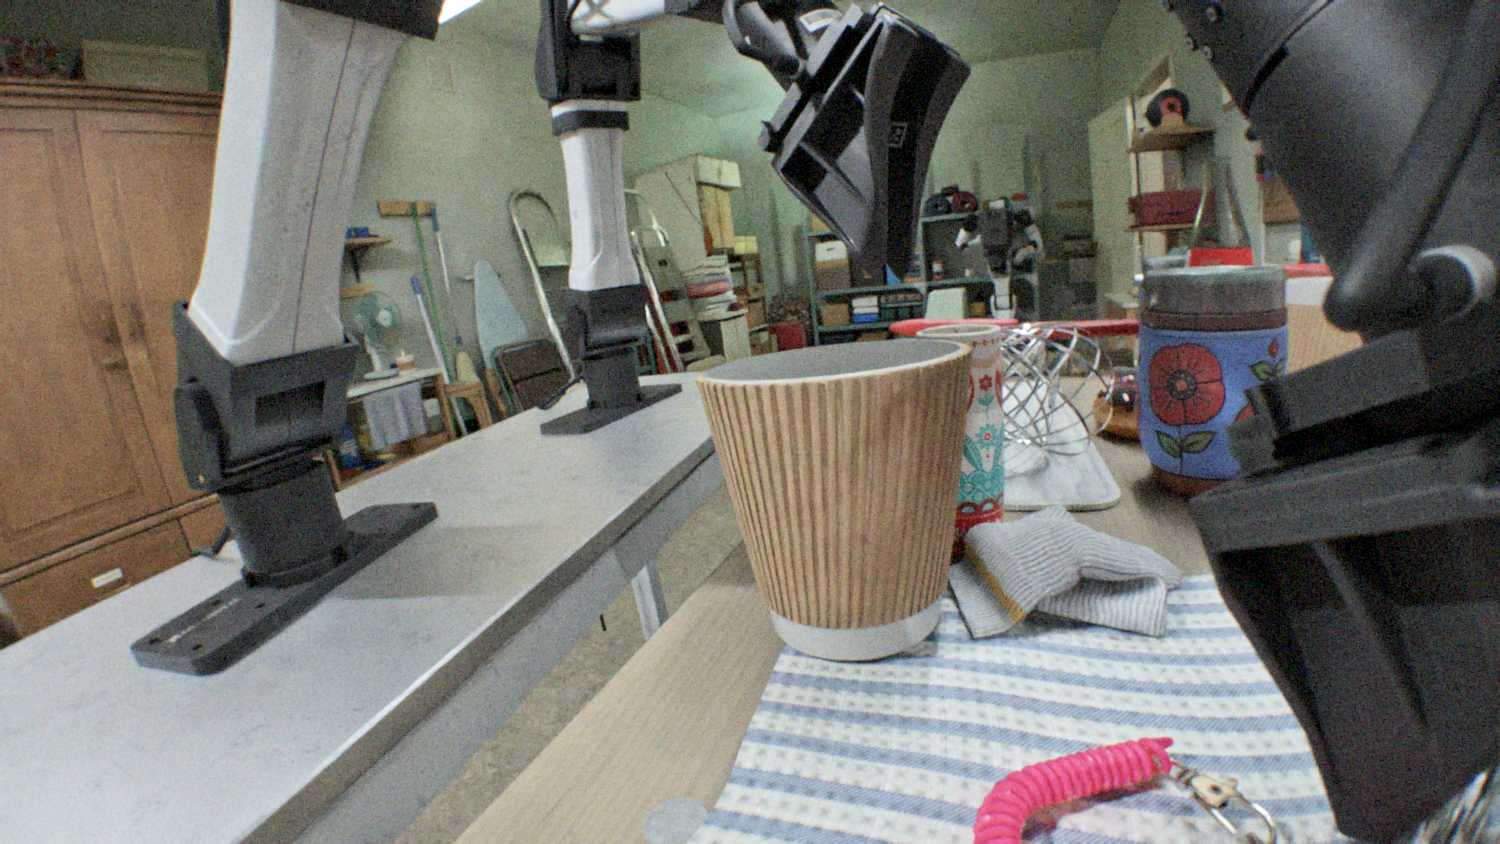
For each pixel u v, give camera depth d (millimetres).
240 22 171
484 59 3058
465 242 3029
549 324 3370
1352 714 85
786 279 6519
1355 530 70
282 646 239
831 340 5789
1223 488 100
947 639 219
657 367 3878
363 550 323
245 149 191
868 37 249
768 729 182
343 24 178
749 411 186
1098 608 205
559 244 3538
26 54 1037
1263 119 93
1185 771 129
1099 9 3491
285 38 166
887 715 185
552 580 299
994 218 4335
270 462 281
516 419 723
